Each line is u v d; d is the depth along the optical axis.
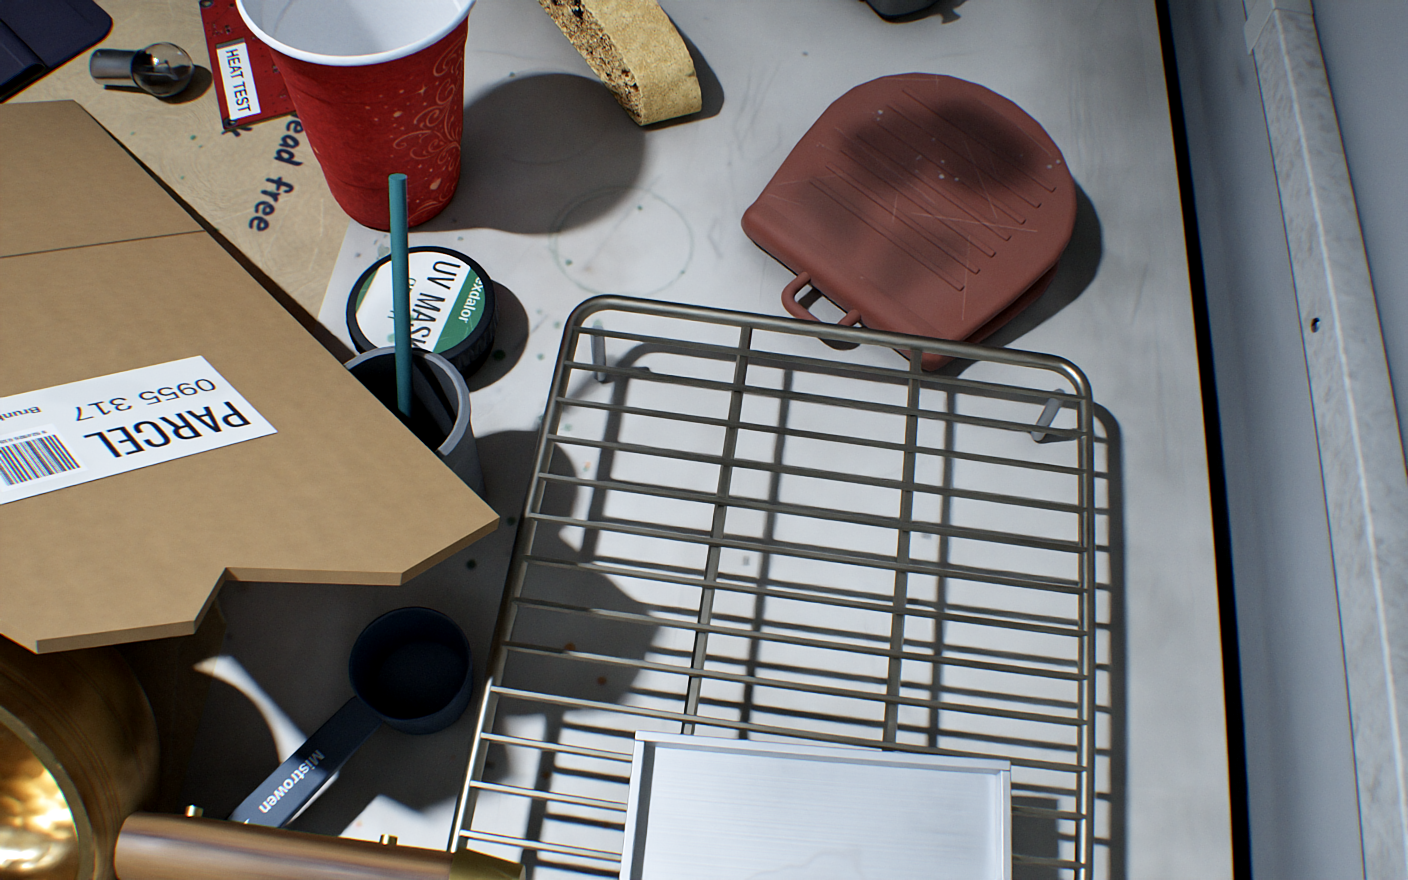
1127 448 0.440
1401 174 0.356
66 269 0.377
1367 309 0.361
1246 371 0.462
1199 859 0.369
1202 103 0.541
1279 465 0.423
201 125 0.497
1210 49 0.536
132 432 0.314
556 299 0.461
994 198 0.453
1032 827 0.373
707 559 0.378
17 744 0.344
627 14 0.488
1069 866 0.333
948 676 0.396
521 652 0.394
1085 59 0.537
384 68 0.379
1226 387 0.481
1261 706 0.411
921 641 0.402
